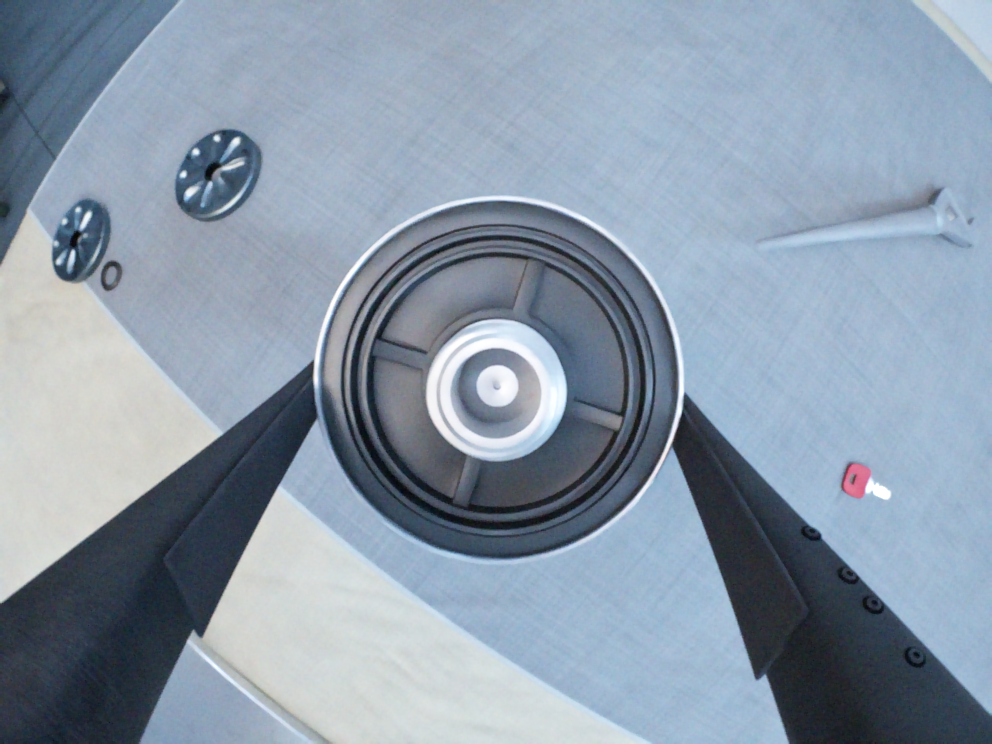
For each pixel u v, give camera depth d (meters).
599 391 0.108
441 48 0.338
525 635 0.324
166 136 0.345
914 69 0.323
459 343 0.089
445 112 0.336
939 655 0.308
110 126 0.349
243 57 0.345
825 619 0.052
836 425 0.320
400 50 0.339
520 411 0.106
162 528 0.057
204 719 0.318
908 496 0.315
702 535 0.322
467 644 0.327
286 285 0.336
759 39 0.329
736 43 0.330
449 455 0.110
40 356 0.346
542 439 0.091
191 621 0.058
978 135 0.319
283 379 0.335
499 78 0.335
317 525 0.331
